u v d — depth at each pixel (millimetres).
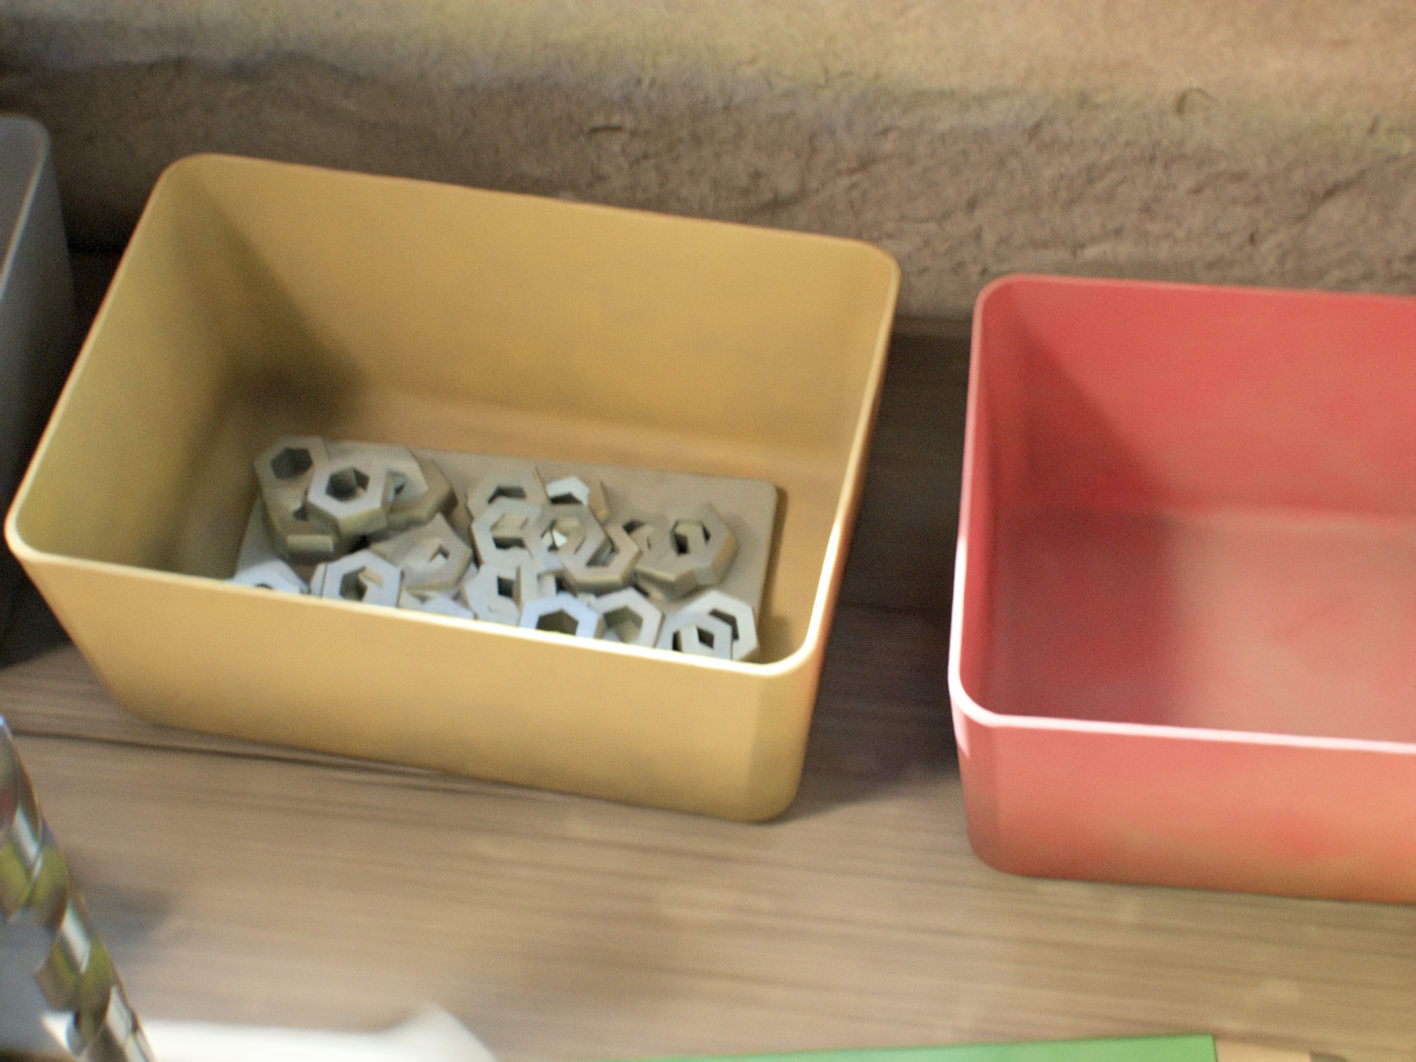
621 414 632
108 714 598
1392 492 608
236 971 561
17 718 598
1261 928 560
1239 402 592
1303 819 529
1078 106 601
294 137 642
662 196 642
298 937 565
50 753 593
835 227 642
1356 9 568
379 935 565
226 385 637
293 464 623
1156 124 602
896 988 555
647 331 610
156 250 593
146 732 595
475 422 639
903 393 644
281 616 535
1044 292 573
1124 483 614
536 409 636
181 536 618
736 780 557
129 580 535
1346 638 599
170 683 571
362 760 589
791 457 629
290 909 569
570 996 556
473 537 603
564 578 600
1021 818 541
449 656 535
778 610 607
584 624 577
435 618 525
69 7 618
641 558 601
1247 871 552
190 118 642
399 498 612
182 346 611
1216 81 589
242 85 630
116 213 673
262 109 636
